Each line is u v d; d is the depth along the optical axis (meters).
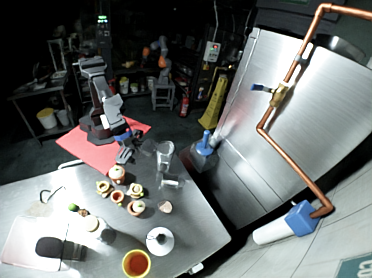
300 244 0.257
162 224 0.532
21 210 0.429
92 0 2.804
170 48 3.354
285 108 0.368
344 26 0.938
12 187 0.481
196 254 0.462
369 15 0.114
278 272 0.219
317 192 0.268
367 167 0.257
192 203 0.619
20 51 3.914
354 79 0.197
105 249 0.424
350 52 0.325
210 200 0.870
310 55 0.264
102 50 1.737
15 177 1.248
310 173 0.334
